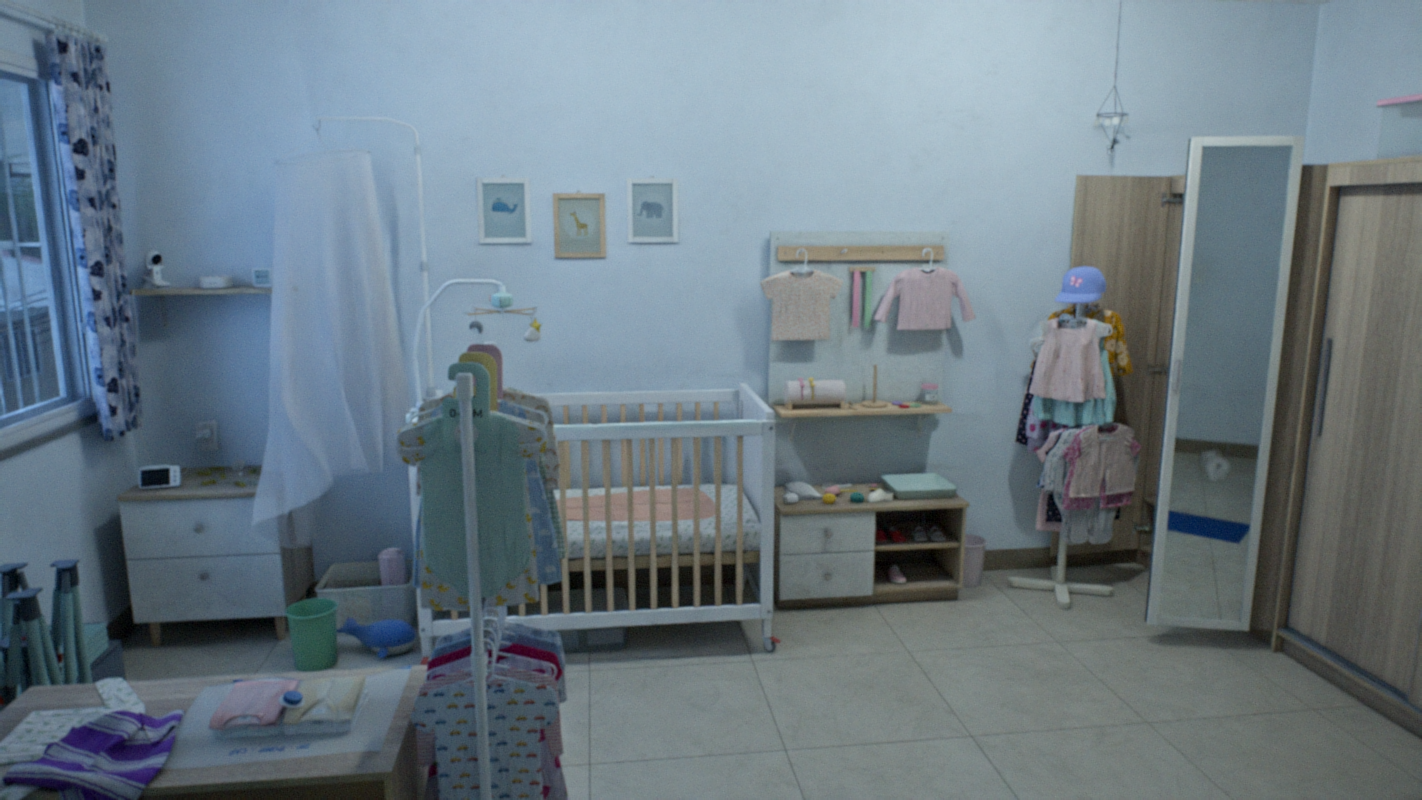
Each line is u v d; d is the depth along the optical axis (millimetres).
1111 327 3955
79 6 3433
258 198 3654
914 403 4011
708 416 4048
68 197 3200
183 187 3611
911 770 2767
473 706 1903
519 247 3815
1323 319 3279
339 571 3895
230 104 3578
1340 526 3232
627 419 4005
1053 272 4127
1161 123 4063
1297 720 3033
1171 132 4076
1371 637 3110
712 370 4013
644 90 3763
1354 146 3902
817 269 3951
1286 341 3318
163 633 3686
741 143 3851
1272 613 3501
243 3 3519
